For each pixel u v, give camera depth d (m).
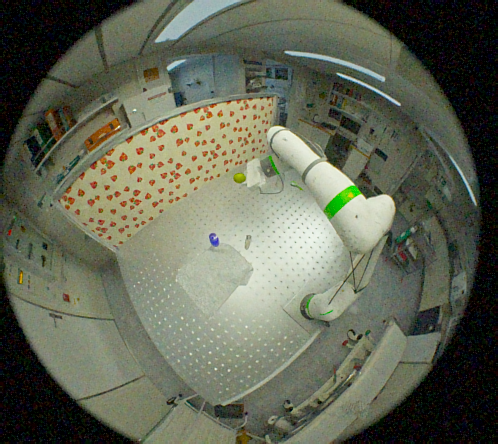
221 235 0.885
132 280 0.708
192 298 0.674
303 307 0.610
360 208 0.240
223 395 0.344
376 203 0.250
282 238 0.862
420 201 1.142
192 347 0.521
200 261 0.792
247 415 0.486
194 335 0.562
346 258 0.758
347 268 0.720
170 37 0.253
